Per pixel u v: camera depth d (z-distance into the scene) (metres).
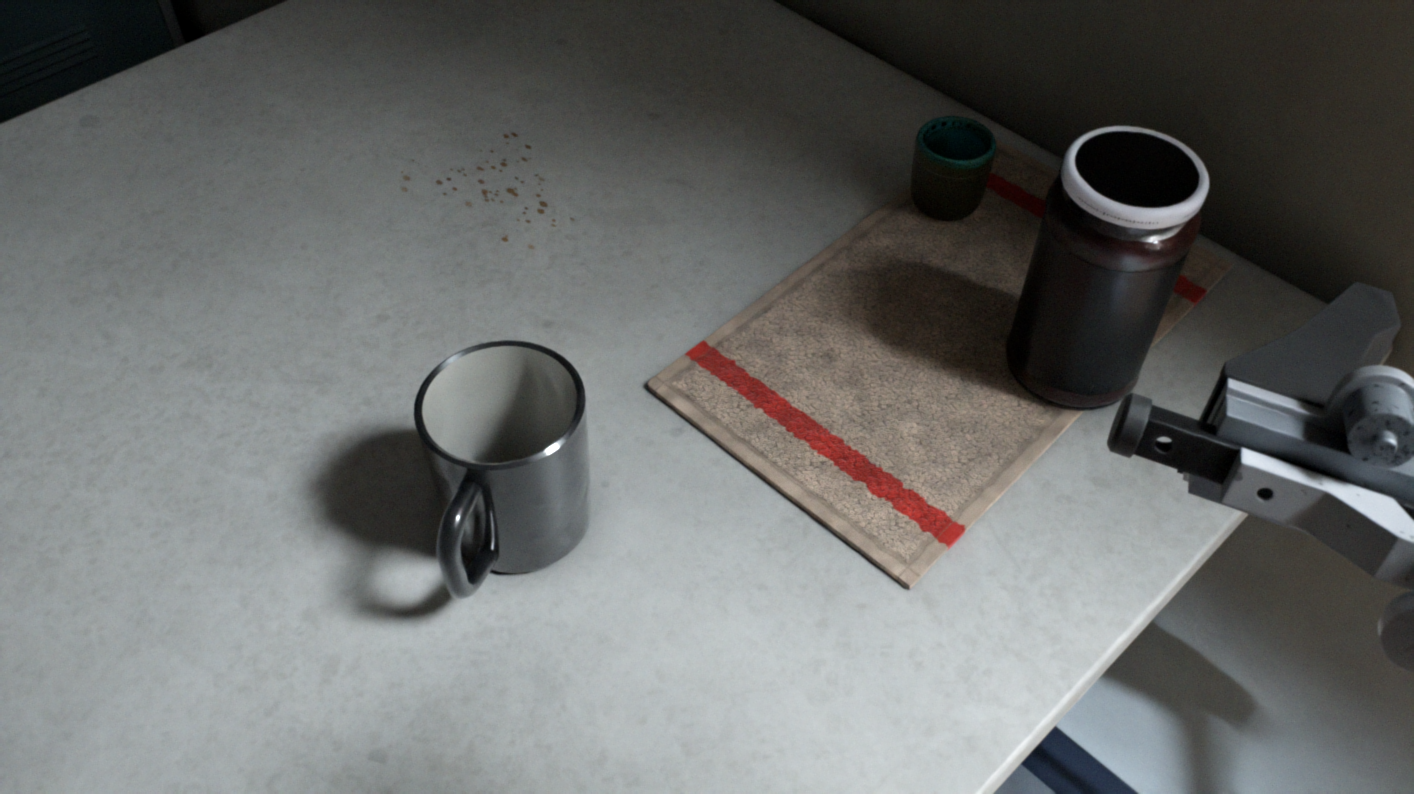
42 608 0.606
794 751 0.558
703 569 0.621
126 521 0.640
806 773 0.551
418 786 0.547
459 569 0.554
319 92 0.887
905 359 0.710
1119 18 0.758
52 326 0.733
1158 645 1.059
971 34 0.851
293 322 0.735
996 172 0.822
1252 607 0.949
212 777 0.549
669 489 0.654
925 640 0.595
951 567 0.622
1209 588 0.973
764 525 0.639
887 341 0.720
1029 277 0.655
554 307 0.744
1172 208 0.577
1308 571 0.887
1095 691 1.167
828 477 0.654
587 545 0.631
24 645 0.593
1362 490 0.238
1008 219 0.791
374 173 0.827
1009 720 0.568
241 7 1.874
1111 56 0.777
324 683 0.580
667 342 0.725
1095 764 1.229
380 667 0.585
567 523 0.603
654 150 0.844
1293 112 0.707
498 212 0.801
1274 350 0.266
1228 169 0.759
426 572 0.620
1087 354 0.646
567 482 0.580
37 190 0.815
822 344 0.718
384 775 0.550
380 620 0.602
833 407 0.686
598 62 0.912
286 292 0.752
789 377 0.701
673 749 0.558
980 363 0.708
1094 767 1.233
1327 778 0.990
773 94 0.886
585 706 0.572
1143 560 0.625
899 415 0.683
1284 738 1.003
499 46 0.926
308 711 0.570
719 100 0.881
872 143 0.849
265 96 0.884
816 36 0.935
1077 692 0.580
